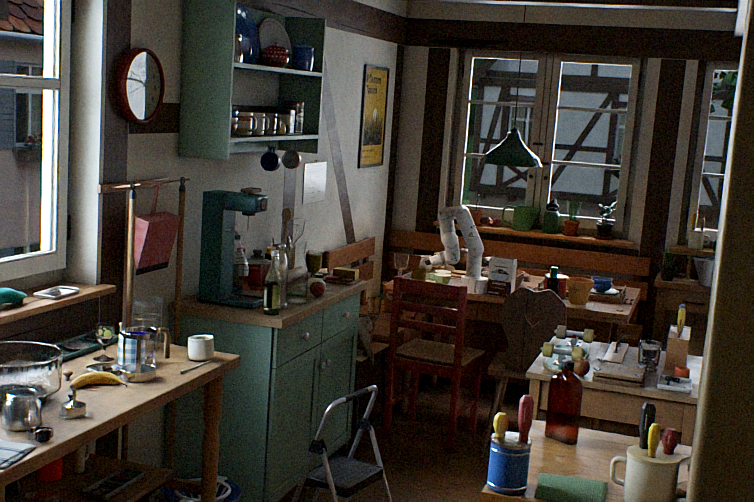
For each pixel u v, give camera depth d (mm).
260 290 4395
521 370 4981
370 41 5918
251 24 4346
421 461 4918
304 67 4577
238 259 4226
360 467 3681
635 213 6203
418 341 5447
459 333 4977
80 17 3408
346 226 5886
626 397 3724
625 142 6226
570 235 6271
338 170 5655
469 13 6385
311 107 4729
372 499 4413
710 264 5794
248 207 3970
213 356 3270
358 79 5798
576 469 2416
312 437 4394
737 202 1140
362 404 5594
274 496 4057
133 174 3666
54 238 3435
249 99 4493
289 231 5089
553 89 6329
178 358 3218
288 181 5005
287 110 4522
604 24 6125
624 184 6259
